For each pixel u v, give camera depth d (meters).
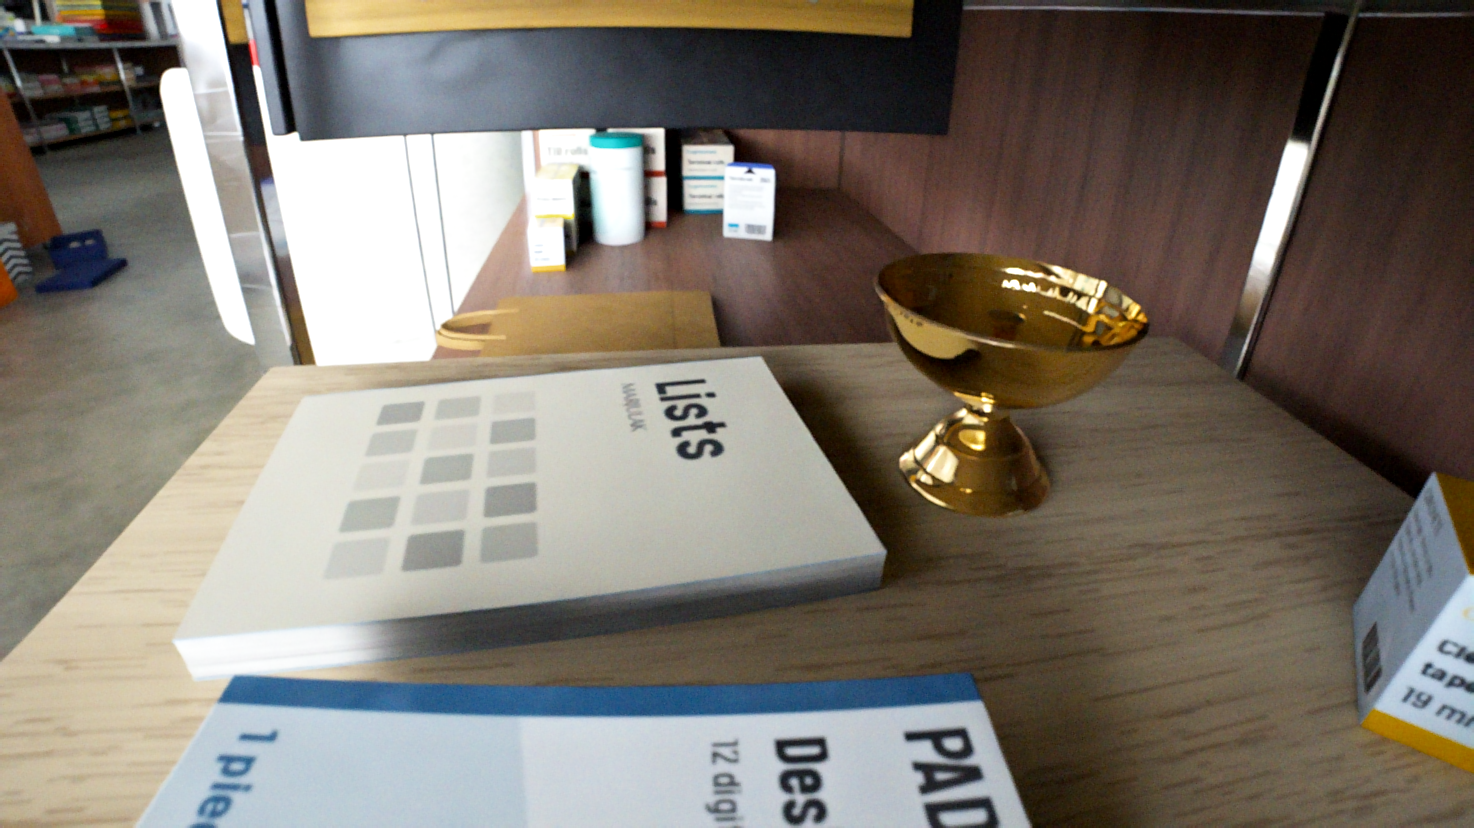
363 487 0.243
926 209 1.067
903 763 0.138
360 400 0.298
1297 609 0.225
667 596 0.212
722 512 0.241
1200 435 0.331
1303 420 0.440
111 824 0.143
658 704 0.149
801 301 0.890
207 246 1.360
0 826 0.141
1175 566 0.245
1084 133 0.665
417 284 1.433
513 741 0.138
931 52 0.425
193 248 2.796
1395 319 0.370
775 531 0.233
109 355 1.845
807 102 0.429
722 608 0.220
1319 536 0.261
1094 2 0.627
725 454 0.273
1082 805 0.164
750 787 0.133
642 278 0.945
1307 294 0.431
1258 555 0.251
